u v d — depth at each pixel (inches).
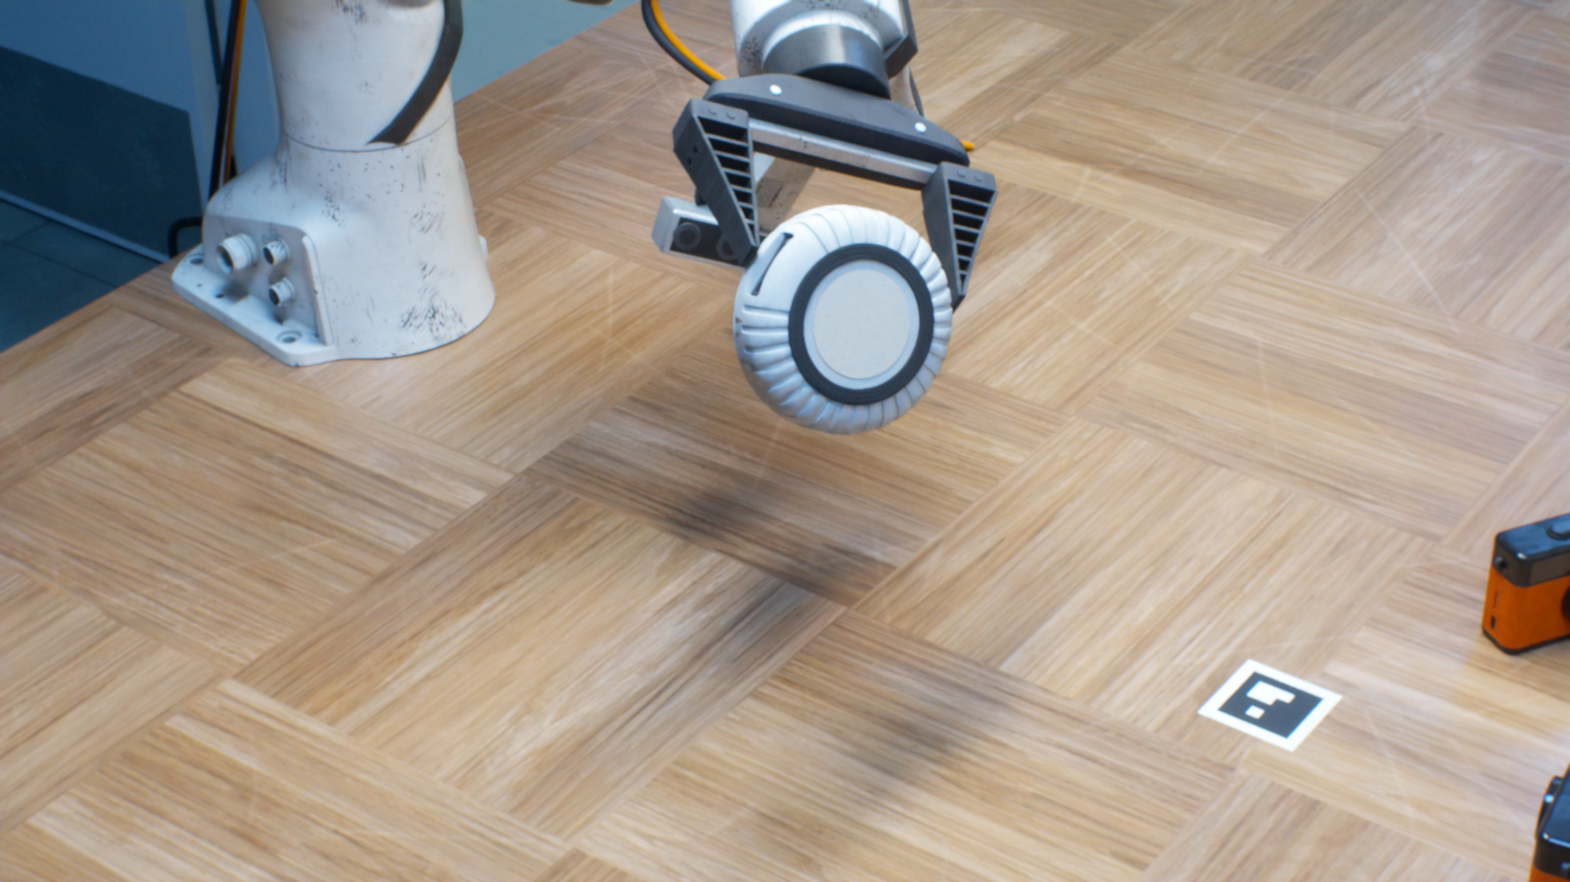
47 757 56.92
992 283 72.70
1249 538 62.71
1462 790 55.22
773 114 53.81
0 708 58.32
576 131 80.65
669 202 57.89
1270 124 80.21
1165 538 62.78
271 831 54.85
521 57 131.50
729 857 53.96
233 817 55.23
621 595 61.32
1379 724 57.02
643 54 85.01
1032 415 67.24
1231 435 66.33
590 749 56.83
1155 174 77.72
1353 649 59.17
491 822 54.97
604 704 58.07
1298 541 62.58
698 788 55.73
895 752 56.57
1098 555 62.27
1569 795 51.11
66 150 147.11
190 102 138.79
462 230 70.50
